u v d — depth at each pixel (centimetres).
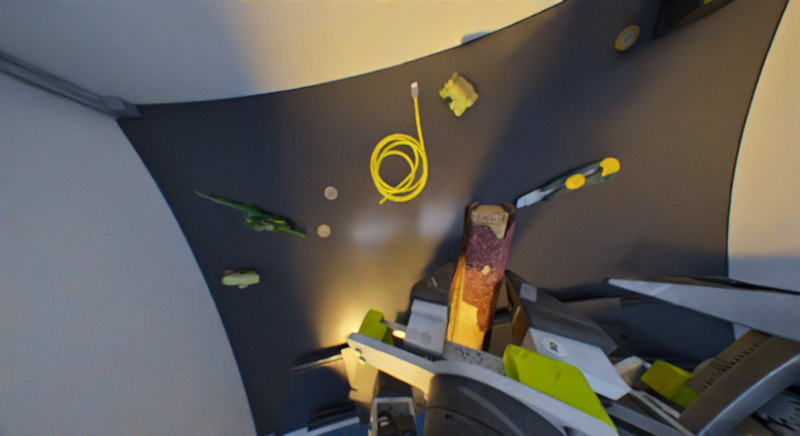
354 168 36.9
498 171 37.8
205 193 34.2
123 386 29.1
